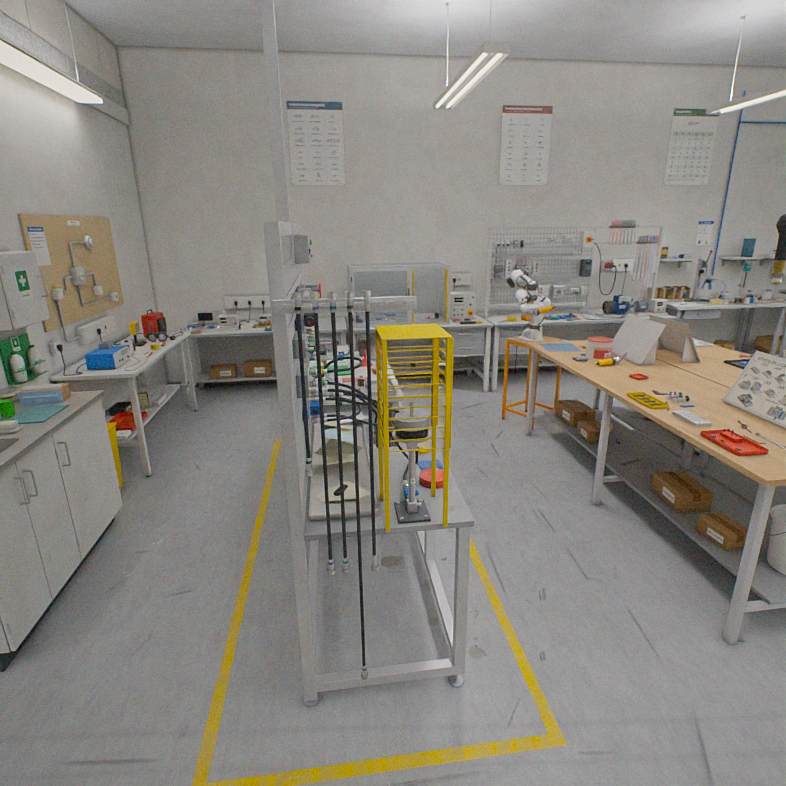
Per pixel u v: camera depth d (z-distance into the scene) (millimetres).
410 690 2052
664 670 2130
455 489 2043
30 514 2293
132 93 5073
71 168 3970
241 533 3125
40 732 1898
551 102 5630
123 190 4973
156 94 5103
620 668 2143
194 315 5809
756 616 2417
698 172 6090
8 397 2837
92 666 2183
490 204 5878
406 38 4829
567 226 5687
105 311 4440
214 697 2031
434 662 2058
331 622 2411
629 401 2860
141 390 4969
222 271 5704
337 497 1960
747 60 5601
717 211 6276
